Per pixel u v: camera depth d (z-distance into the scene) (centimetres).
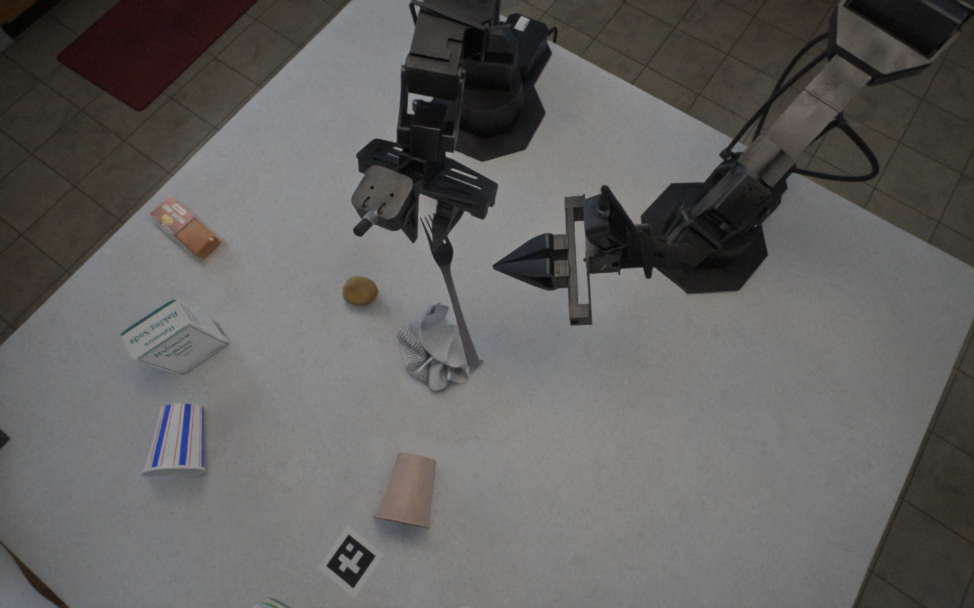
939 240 171.8
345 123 96.0
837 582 71.9
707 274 85.3
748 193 50.6
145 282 86.1
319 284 85.9
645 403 79.7
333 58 100.7
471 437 78.1
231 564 72.8
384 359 81.9
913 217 174.4
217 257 87.5
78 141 184.7
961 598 138.7
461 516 74.7
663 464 76.8
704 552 73.1
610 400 79.8
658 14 202.5
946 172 179.9
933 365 81.4
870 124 186.2
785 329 83.3
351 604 71.2
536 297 85.1
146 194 177.9
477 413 79.3
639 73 193.6
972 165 180.8
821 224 89.2
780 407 79.4
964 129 185.4
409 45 101.7
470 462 77.0
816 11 202.8
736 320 83.8
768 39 198.5
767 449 77.5
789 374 81.0
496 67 83.3
